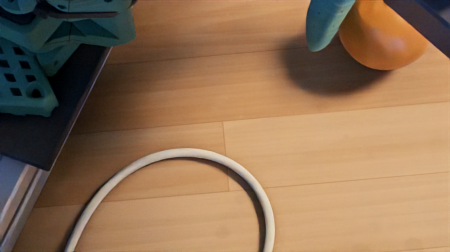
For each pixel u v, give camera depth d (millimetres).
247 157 542
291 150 542
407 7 371
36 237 529
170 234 526
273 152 542
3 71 500
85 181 540
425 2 357
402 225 523
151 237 526
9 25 463
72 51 516
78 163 545
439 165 535
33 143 501
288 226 525
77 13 435
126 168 537
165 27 576
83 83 513
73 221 532
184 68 565
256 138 546
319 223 525
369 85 555
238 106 554
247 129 548
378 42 517
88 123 554
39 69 500
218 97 557
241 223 527
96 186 539
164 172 540
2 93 495
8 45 506
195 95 558
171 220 529
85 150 548
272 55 566
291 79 559
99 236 528
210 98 557
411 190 530
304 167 538
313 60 563
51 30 479
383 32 515
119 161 544
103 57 519
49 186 540
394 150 539
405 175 533
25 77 498
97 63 517
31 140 502
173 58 568
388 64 527
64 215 533
